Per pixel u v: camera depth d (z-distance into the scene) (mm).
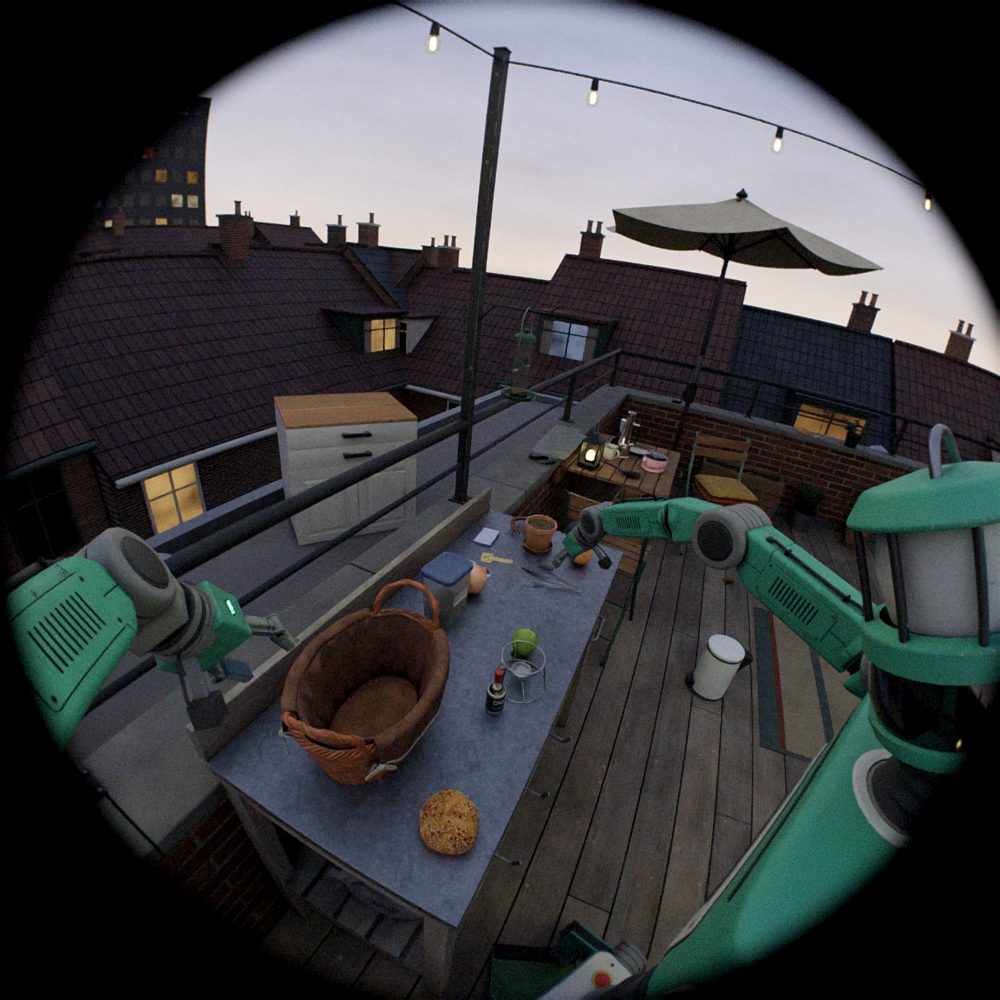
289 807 669
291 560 2625
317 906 954
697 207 2677
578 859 1421
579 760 1738
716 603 2770
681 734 1893
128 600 270
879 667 263
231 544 880
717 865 1402
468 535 1471
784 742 1883
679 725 1934
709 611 2691
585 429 3021
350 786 719
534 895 1285
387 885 593
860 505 278
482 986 1033
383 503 2937
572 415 3289
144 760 765
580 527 1054
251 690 774
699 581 2965
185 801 719
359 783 723
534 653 1050
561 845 1436
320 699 778
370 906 978
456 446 4599
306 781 713
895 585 247
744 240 3300
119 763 743
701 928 280
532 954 1126
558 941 1169
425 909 572
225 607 391
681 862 1409
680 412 4113
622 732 1876
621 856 1418
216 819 805
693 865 1401
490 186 1354
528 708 913
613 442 2853
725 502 2967
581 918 1234
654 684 2135
